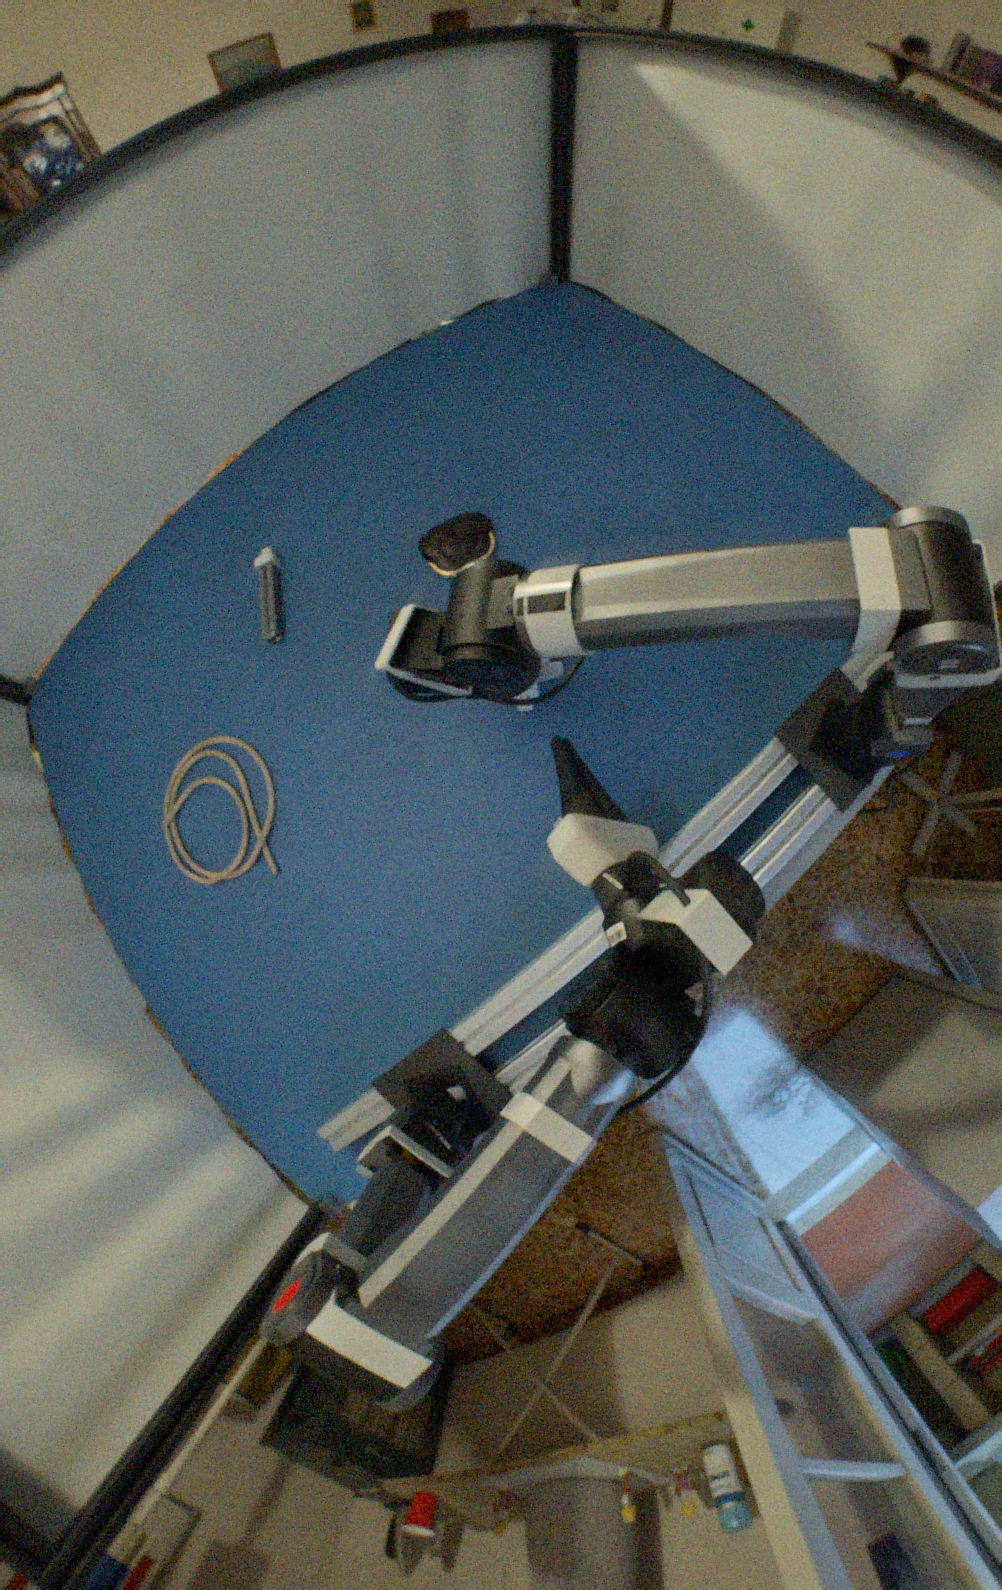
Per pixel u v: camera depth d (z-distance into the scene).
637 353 0.776
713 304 0.668
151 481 0.584
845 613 0.233
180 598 0.641
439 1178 0.351
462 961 0.580
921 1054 0.959
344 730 0.621
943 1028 0.979
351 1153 0.511
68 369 0.298
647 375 0.764
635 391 0.753
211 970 0.546
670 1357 0.702
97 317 0.278
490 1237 0.169
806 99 0.227
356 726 0.623
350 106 0.239
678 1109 1.260
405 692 0.377
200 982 0.540
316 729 0.619
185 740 0.602
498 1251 0.165
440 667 0.314
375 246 0.516
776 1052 1.306
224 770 0.600
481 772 0.623
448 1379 0.792
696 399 0.758
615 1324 0.926
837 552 0.233
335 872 0.588
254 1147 1.117
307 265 0.470
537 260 0.756
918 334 0.459
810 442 0.757
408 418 0.720
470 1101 0.499
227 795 0.594
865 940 1.381
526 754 0.630
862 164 0.280
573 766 0.479
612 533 0.693
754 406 0.765
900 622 0.228
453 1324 1.003
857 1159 1.231
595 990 0.271
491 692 0.392
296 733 0.616
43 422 0.322
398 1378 0.095
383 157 0.358
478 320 0.781
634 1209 1.178
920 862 1.434
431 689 0.387
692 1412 0.475
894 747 0.451
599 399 0.744
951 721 1.416
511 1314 1.038
